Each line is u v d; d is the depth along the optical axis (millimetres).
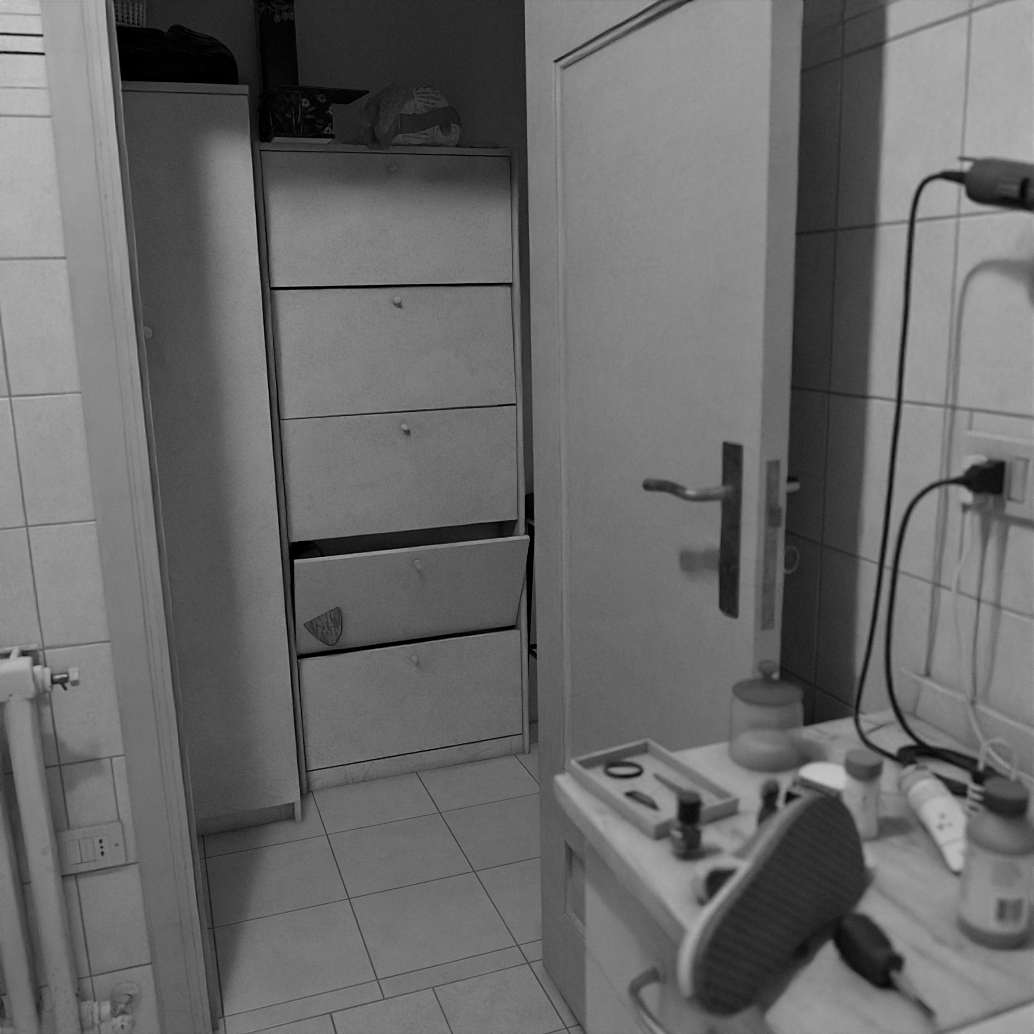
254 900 2270
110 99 1447
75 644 1591
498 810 2655
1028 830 726
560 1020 1869
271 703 2498
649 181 1324
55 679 1504
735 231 1127
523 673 2925
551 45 1535
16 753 1464
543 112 1589
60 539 1550
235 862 2428
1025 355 974
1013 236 973
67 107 1427
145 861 1694
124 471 1556
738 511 1174
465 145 2647
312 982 1989
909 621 1169
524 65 2776
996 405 1015
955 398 1067
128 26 2144
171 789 1688
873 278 1170
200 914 1798
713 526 1236
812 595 1345
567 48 1483
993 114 980
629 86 1348
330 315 2544
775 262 1086
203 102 2167
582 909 1815
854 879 805
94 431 1529
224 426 2323
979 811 749
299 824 2603
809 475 1326
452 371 2674
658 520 1397
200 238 2222
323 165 2453
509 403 2741
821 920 755
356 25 2603
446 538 2927
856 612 1261
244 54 2524
